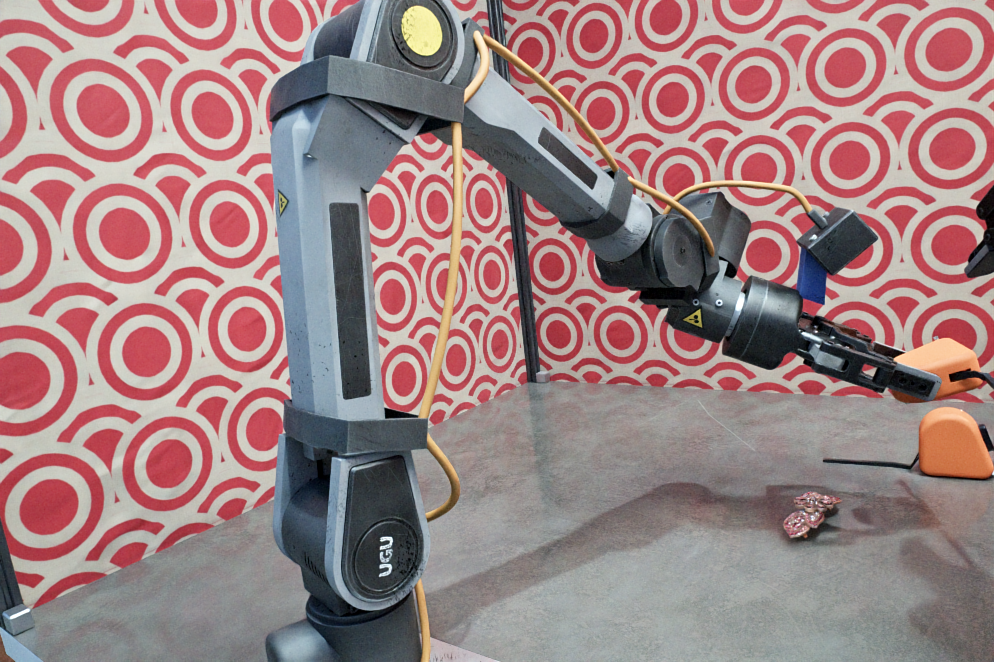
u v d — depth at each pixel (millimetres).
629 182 512
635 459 832
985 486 645
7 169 595
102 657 525
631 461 827
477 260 1157
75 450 645
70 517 641
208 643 533
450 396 1102
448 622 531
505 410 1110
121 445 681
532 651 483
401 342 1010
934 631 447
